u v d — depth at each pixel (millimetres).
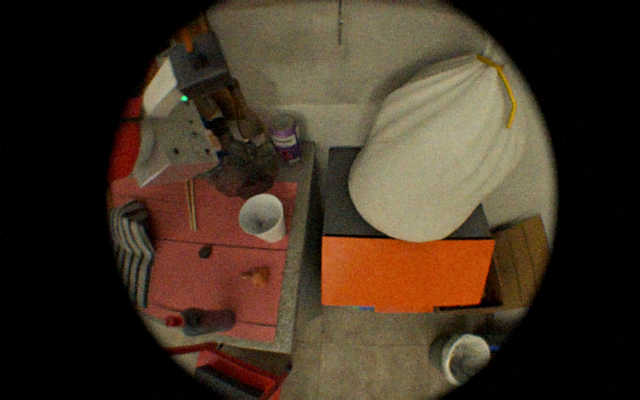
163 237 415
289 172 500
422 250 418
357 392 919
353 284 437
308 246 534
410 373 955
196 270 381
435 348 940
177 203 459
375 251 422
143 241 374
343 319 1108
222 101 441
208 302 351
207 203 458
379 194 326
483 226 430
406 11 279
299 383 945
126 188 486
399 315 1110
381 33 315
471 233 423
